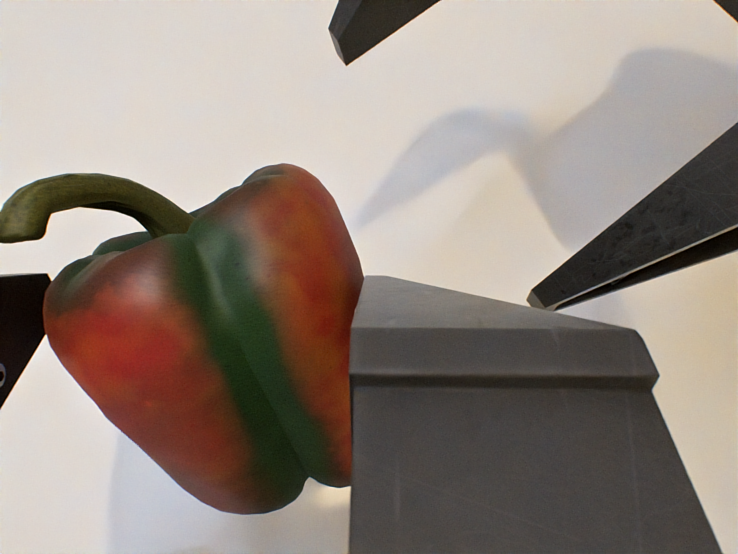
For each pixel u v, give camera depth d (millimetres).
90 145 306
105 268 116
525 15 336
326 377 128
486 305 69
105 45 324
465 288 287
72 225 293
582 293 119
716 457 266
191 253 120
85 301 117
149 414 121
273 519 255
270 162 305
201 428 123
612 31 334
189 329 117
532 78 323
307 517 255
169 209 136
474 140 311
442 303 71
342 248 136
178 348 117
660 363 278
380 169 305
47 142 306
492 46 329
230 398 123
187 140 308
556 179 305
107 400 121
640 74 326
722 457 266
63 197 115
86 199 119
